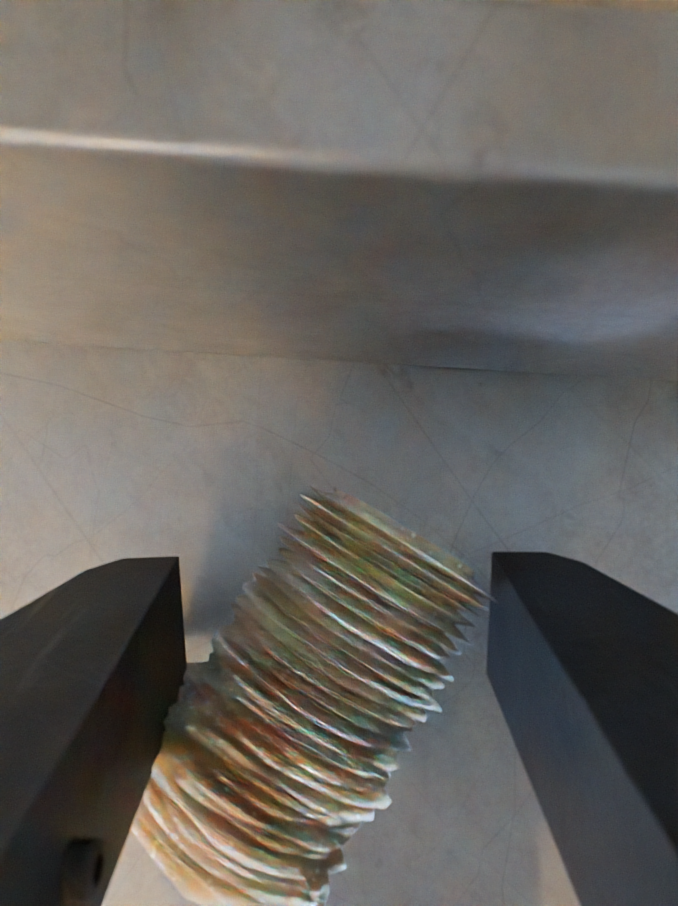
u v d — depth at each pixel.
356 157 0.060
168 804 0.098
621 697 0.077
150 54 0.060
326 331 0.115
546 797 0.091
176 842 0.094
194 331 0.120
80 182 0.066
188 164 0.061
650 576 0.138
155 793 0.102
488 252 0.077
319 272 0.087
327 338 0.120
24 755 0.068
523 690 0.101
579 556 0.138
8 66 0.059
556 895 0.133
